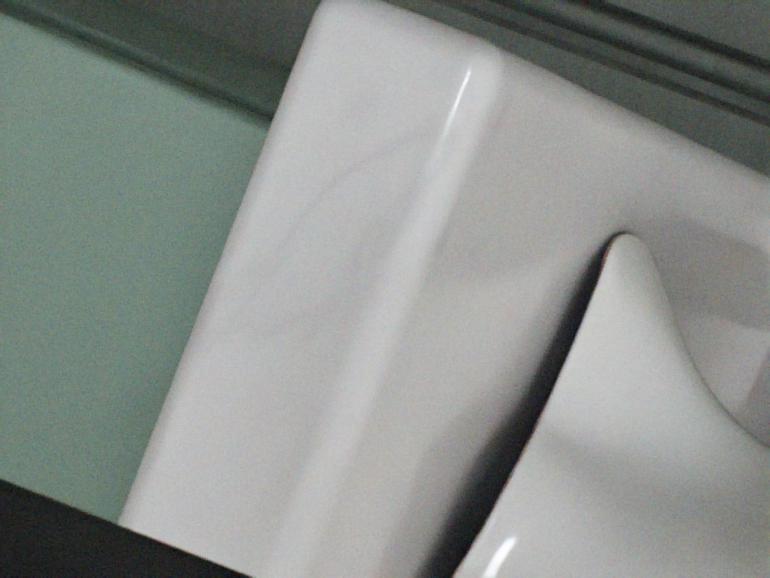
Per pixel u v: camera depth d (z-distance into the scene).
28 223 0.330
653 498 0.316
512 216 0.297
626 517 0.313
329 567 0.290
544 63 0.793
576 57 0.788
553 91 0.294
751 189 0.383
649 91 0.774
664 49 0.773
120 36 0.366
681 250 0.363
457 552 0.328
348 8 0.285
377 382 0.282
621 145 0.322
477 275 0.295
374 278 0.279
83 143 0.326
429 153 0.277
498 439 0.325
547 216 0.308
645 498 0.316
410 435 0.296
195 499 0.288
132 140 0.322
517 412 0.327
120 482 0.319
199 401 0.289
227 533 0.286
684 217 0.358
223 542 0.286
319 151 0.284
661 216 0.348
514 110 0.284
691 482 0.318
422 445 0.301
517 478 0.315
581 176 0.313
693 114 0.766
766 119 0.759
